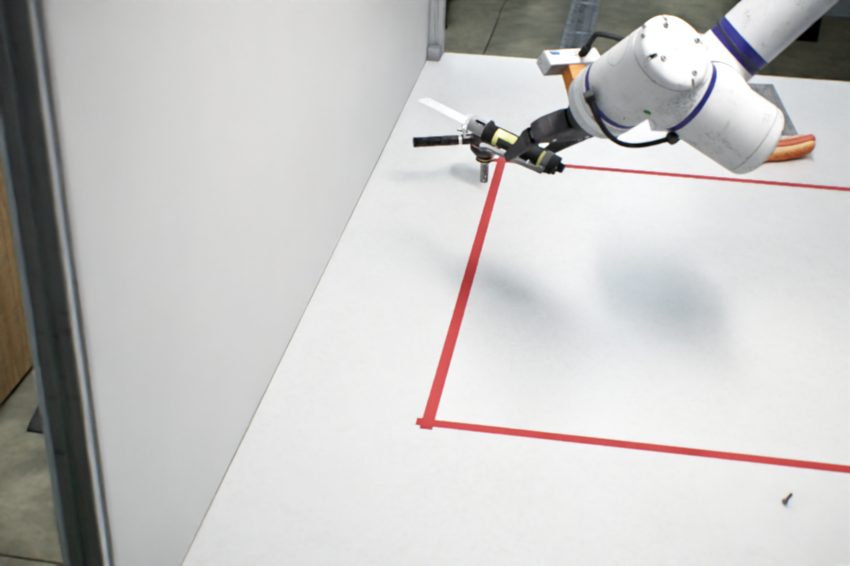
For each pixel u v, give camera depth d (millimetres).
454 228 2096
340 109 1973
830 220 2145
